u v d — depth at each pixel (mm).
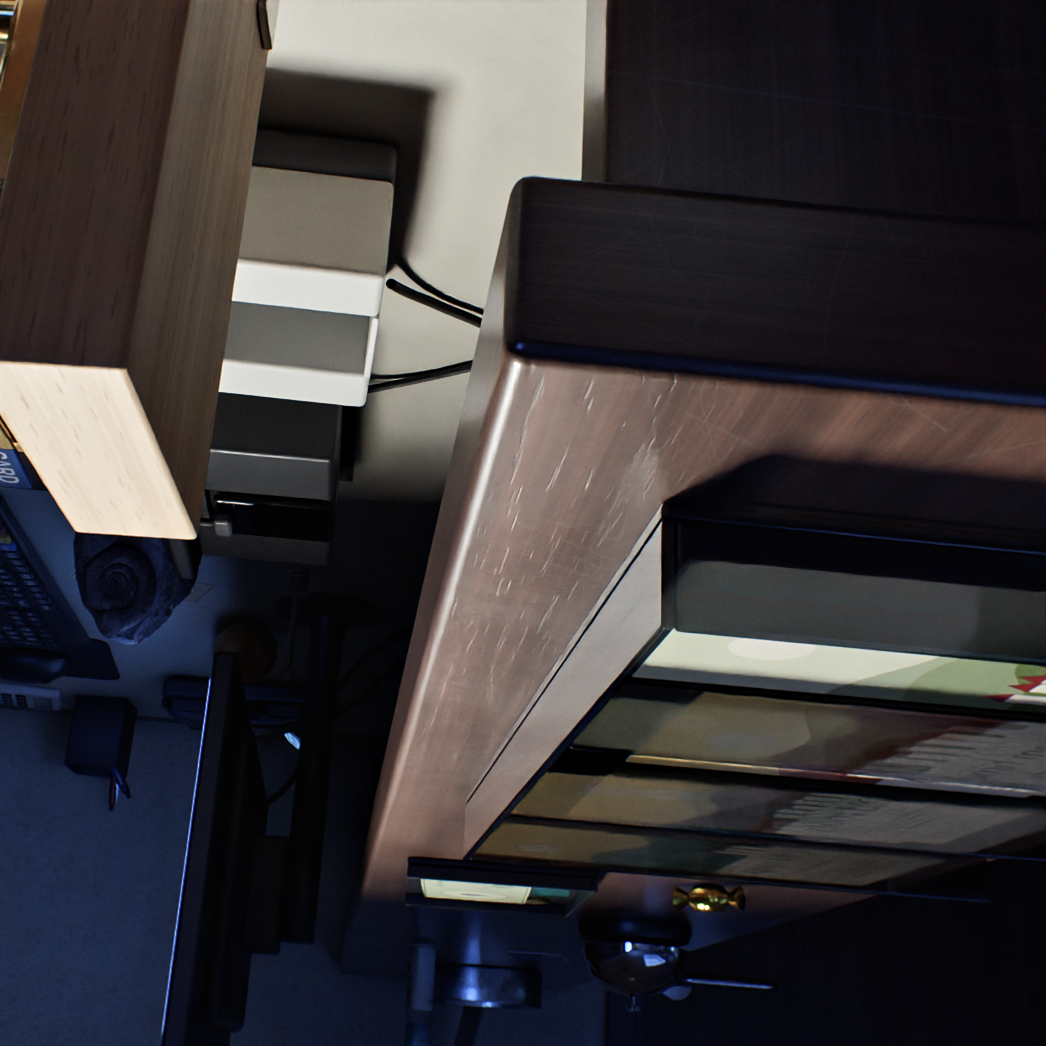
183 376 442
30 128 398
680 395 252
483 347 293
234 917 1172
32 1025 1853
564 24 631
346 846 1973
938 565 321
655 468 282
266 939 1285
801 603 330
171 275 415
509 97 681
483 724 498
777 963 2037
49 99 402
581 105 683
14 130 433
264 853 1316
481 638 400
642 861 771
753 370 246
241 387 801
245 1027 1870
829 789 528
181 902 1087
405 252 816
